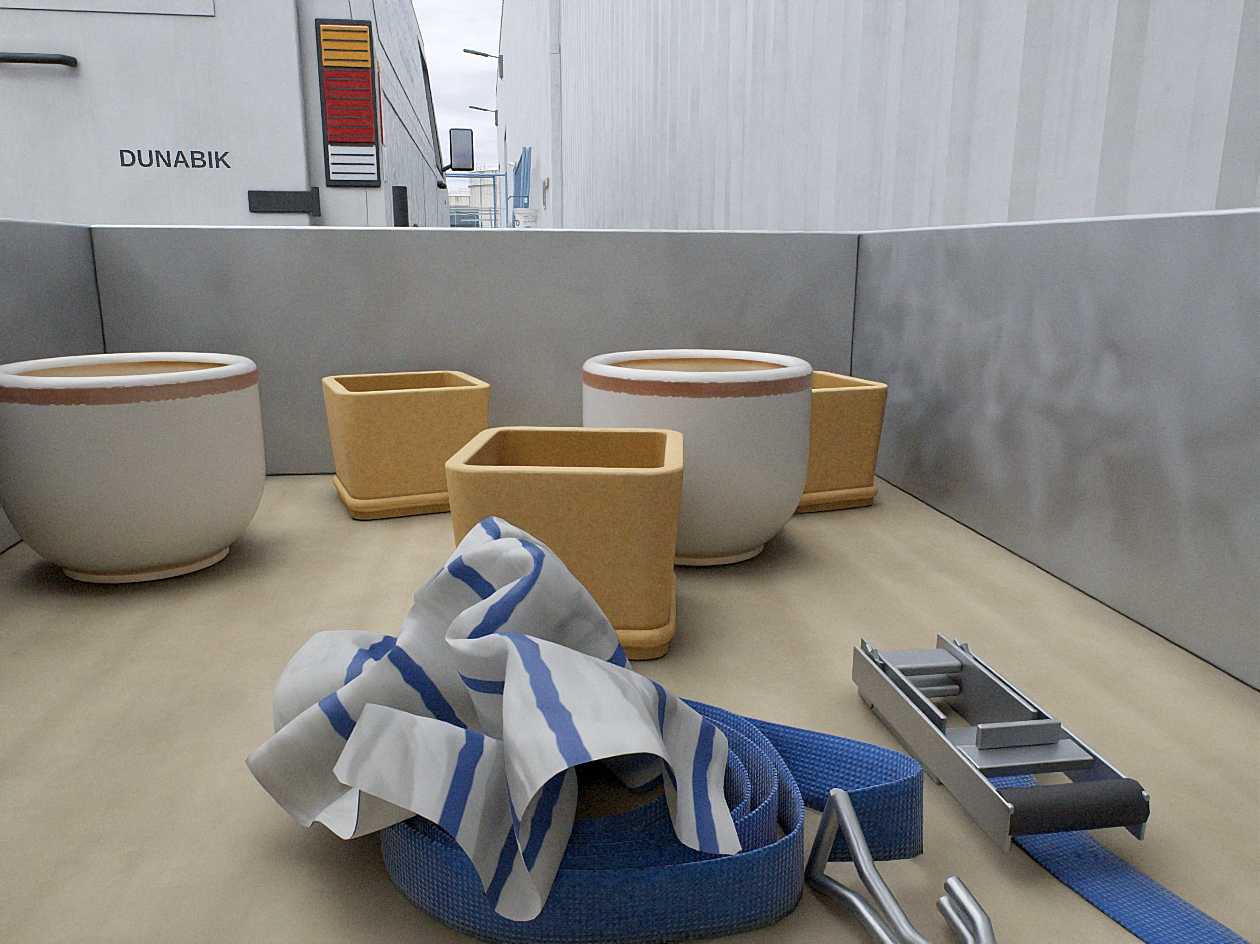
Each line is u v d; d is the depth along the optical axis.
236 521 0.758
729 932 0.357
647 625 0.594
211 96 2.249
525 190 12.173
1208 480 0.594
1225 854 0.408
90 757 0.482
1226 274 0.574
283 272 1.044
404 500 0.918
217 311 1.043
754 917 0.359
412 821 0.389
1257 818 0.435
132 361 0.824
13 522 0.708
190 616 0.670
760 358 0.853
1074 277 0.722
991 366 0.845
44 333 0.896
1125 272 0.665
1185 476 0.613
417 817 0.380
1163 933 0.358
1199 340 0.597
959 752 0.425
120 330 1.033
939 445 0.947
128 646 0.618
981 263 0.857
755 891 0.355
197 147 2.270
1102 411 0.694
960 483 0.907
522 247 1.077
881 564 0.790
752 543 0.772
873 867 0.352
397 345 1.081
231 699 0.546
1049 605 0.699
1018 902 0.377
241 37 2.230
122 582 0.730
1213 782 0.464
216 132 2.269
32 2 2.148
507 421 1.120
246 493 0.758
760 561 0.797
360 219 2.411
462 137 6.032
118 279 1.021
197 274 1.032
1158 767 0.478
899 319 1.030
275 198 2.314
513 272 1.081
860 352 1.140
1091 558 0.712
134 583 0.736
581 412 1.130
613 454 0.700
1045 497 0.769
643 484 0.565
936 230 0.940
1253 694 0.558
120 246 1.014
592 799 0.447
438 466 0.927
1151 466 0.644
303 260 1.045
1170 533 0.628
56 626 0.651
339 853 0.406
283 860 0.401
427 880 0.362
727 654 0.611
